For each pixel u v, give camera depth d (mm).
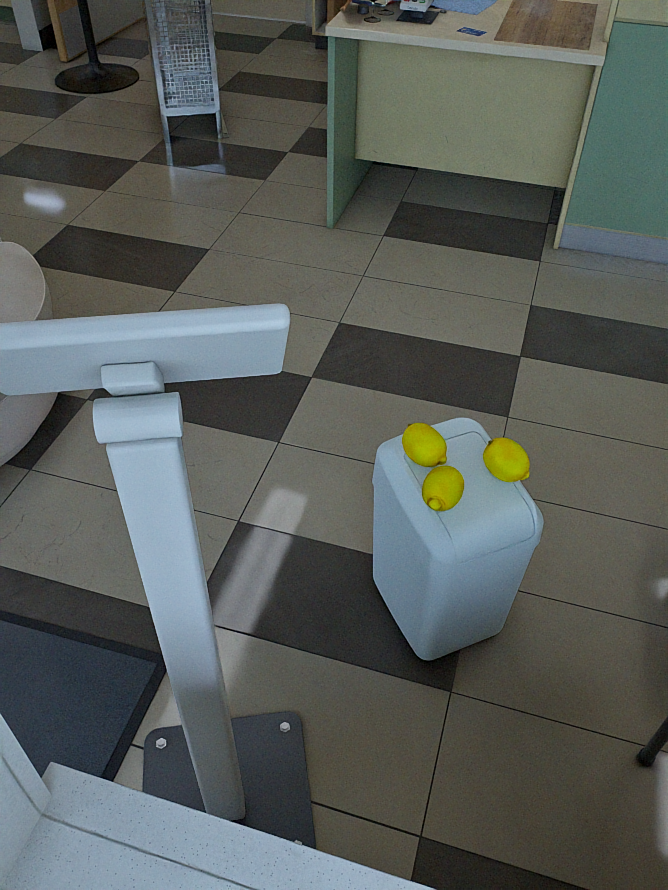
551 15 2629
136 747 1546
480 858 1406
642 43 2414
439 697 1631
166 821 732
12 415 1980
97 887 691
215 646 1030
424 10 2493
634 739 1570
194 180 3338
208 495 2032
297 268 2838
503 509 1432
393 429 2224
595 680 1664
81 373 733
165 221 3077
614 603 1806
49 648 1696
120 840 720
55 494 2029
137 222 3069
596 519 1990
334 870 703
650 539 1945
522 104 2815
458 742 1561
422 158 3061
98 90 4045
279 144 3614
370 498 2032
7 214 3102
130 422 728
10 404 1960
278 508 2003
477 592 1521
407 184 3336
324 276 2802
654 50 2417
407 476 1467
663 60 2429
